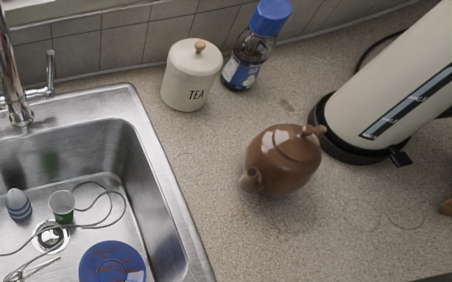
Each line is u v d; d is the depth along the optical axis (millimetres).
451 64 421
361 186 549
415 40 436
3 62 294
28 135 600
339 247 515
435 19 421
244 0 556
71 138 634
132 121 600
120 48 596
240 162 570
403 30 647
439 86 439
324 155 572
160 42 601
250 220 534
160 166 567
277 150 460
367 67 493
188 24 575
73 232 721
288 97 616
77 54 590
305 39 664
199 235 525
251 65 560
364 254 510
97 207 738
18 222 733
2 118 613
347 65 637
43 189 757
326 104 564
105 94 624
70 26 531
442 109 471
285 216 535
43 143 629
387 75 463
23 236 722
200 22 576
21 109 356
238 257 515
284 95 618
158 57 635
